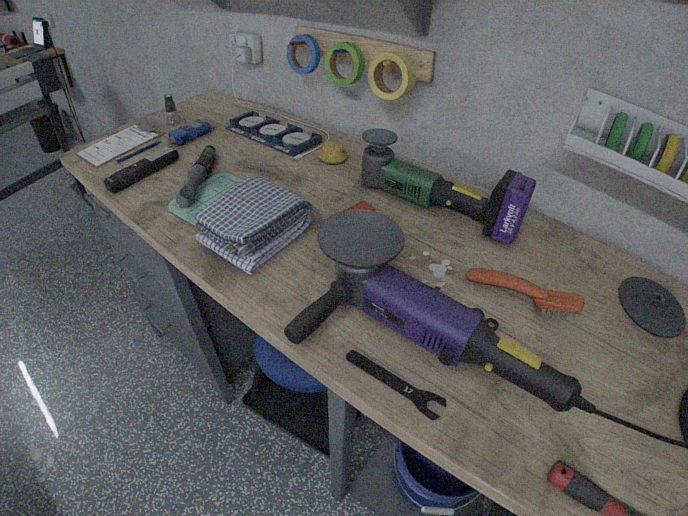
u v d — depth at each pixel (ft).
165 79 5.142
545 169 2.566
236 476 4.012
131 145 3.373
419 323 1.721
